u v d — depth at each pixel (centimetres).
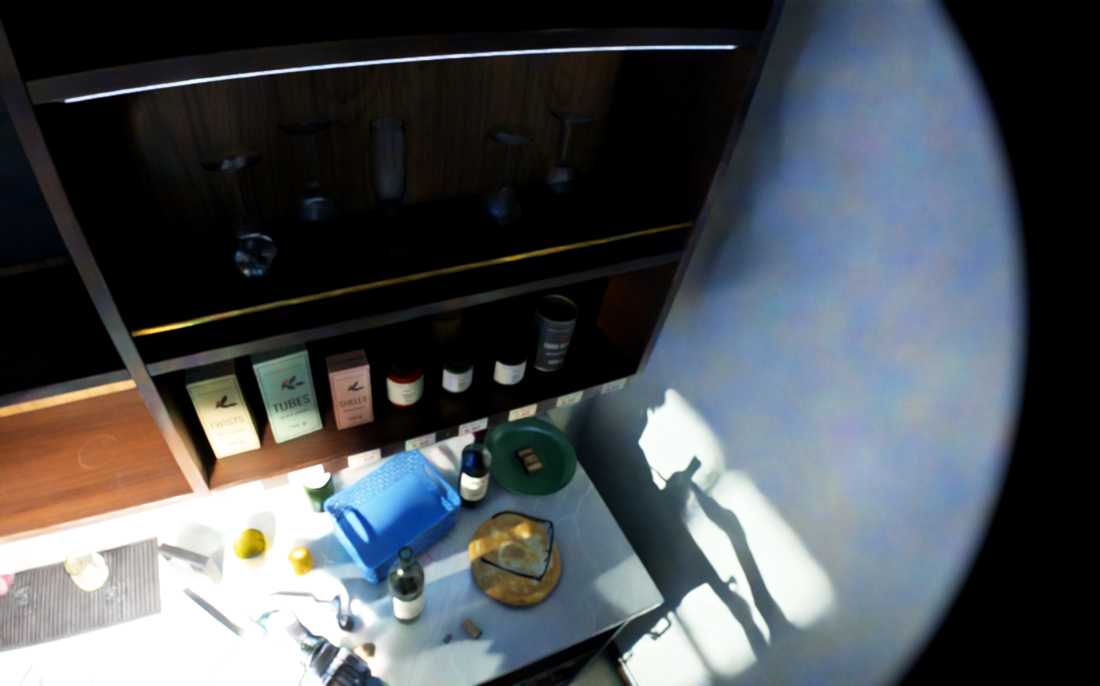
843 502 86.4
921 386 70.1
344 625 107.7
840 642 88.9
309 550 122.4
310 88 75.1
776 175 88.6
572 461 138.7
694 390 120.6
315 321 69.7
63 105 49.3
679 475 131.5
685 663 141.0
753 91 68.1
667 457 135.0
